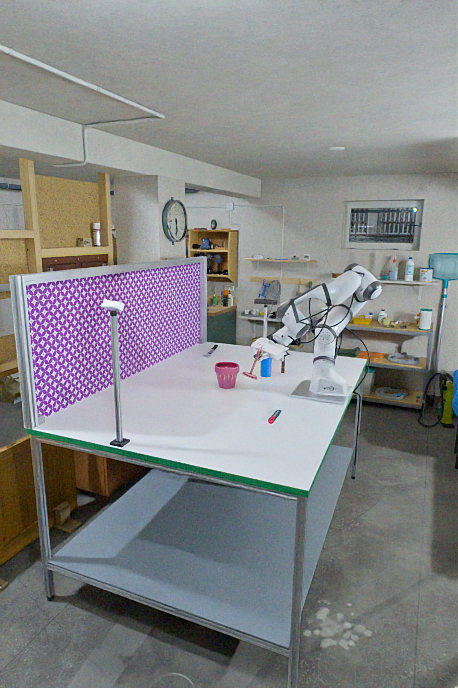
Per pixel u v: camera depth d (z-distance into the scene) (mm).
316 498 2711
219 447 1856
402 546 2644
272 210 5173
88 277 2317
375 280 2199
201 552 2245
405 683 1839
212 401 2359
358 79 1780
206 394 2460
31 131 2265
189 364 3014
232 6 1214
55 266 2930
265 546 2292
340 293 2149
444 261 4502
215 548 2274
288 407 2288
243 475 1644
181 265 3210
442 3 1187
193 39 1425
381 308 4903
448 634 2066
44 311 2063
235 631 1818
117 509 2585
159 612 2168
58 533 2729
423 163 3882
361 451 3792
